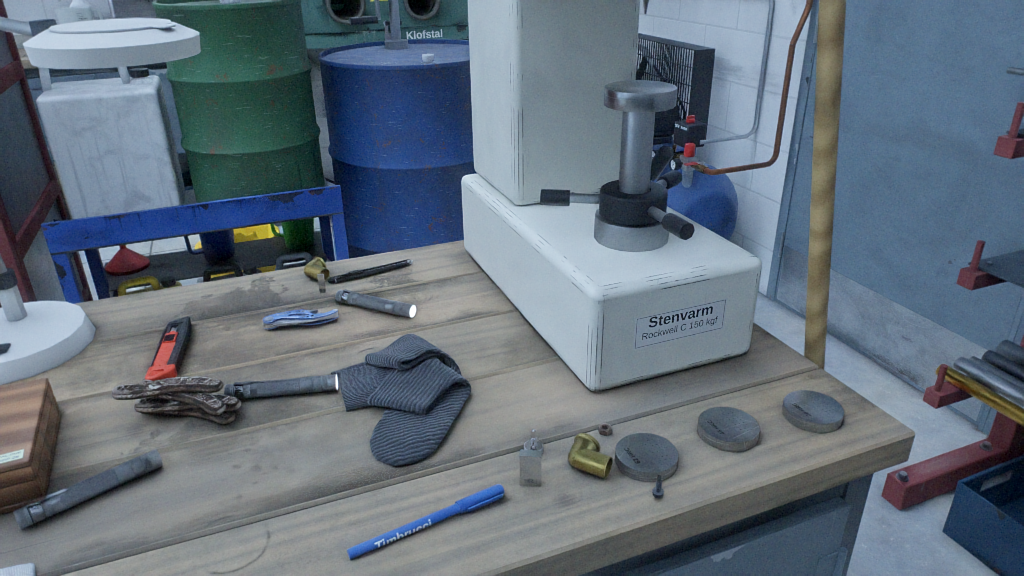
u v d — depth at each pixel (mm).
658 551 675
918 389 2309
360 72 2040
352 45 2422
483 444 719
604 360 774
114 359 875
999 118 1902
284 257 2280
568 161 961
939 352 2199
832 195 752
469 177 1092
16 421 681
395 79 2027
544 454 704
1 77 1971
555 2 866
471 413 766
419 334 920
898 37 2142
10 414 691
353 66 2039
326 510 639
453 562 583
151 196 2022
